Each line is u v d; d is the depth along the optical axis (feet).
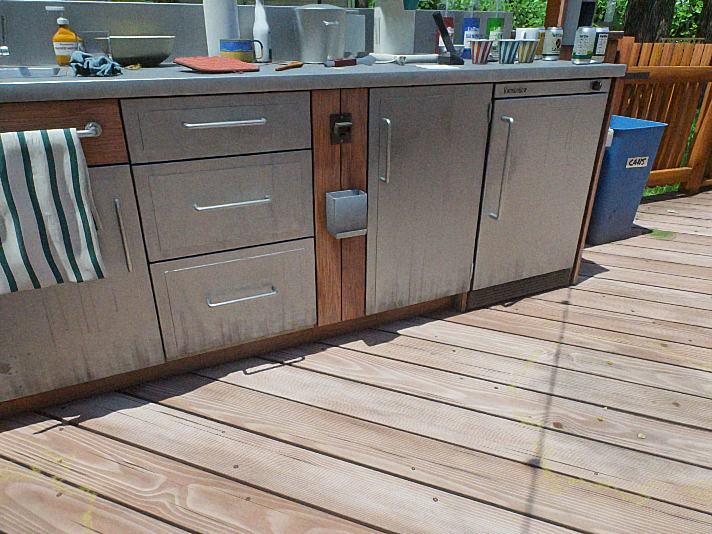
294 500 4.029
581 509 3.930
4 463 4.316
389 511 3.907
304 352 5.828
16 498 3.997
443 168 5.577
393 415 4.878
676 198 11.330
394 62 5.994
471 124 5.511
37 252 3.963
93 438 4.586
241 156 4.591
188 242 4.677
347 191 5.149
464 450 4.476
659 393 5.197
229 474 4.225
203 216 4.643
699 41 37.989
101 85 3.867
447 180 5.663
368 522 3.821
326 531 3.749
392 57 5.991
